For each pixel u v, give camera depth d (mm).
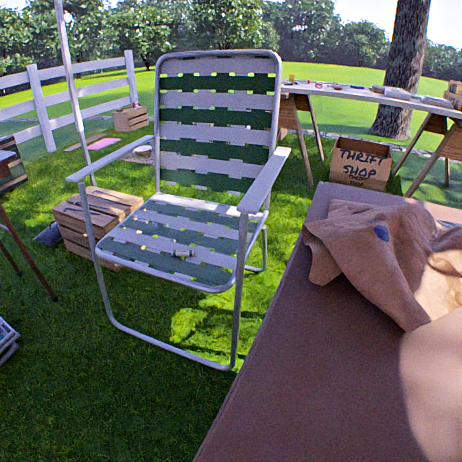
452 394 193
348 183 2113
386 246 310
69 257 1472
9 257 1254
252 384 231
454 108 1502
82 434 712
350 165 2000
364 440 177
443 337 246
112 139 3474
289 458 173
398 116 4939
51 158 3030
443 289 301
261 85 911
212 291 735
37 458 621
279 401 215
